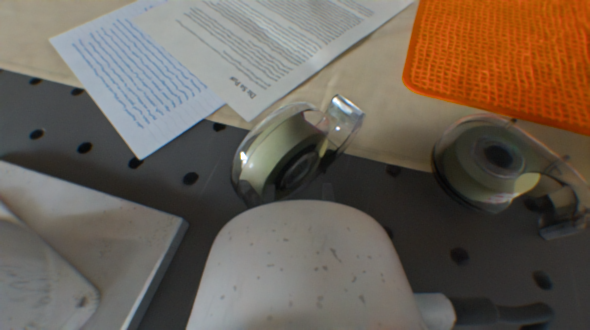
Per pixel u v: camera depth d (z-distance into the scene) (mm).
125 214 171
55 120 229
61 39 281
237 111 228
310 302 63
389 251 86
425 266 167
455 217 182
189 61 260
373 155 206
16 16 303
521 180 168
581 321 151
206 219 184
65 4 314
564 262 167
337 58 261
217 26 286
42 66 261
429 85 238
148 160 208
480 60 252
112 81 249
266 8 298
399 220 181
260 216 91
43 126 226
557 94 230
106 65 260
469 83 238
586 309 154
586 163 200
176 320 154
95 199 176
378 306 65
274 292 66
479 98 229
